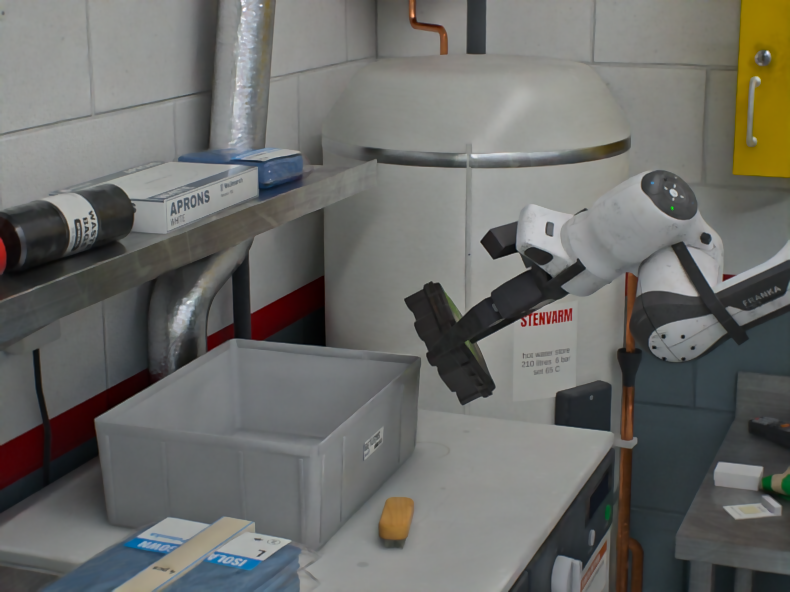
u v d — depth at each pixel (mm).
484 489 1961
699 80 2769
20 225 1524
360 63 2921
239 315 2430
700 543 2296
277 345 2150
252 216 1849
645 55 2795
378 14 2970
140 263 1603
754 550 2267
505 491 1954
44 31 1917
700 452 2933
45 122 1936
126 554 1477
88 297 1512
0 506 1913
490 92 2350
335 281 2532
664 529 2998
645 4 2773
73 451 2064
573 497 1968
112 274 1551
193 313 2155
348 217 2461
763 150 2460
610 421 2503
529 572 1780
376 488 1951
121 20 2088
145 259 1612
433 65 2454
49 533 1822
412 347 2424
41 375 1975
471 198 2339
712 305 1596
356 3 2877
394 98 2392
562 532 1917
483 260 2363
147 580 1405
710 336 1625
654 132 2822
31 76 1898
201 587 1398
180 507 1800
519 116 2340
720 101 2764
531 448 2116
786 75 2420
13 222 1522
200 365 2079
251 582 1413
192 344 2158
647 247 1652
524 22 2865
